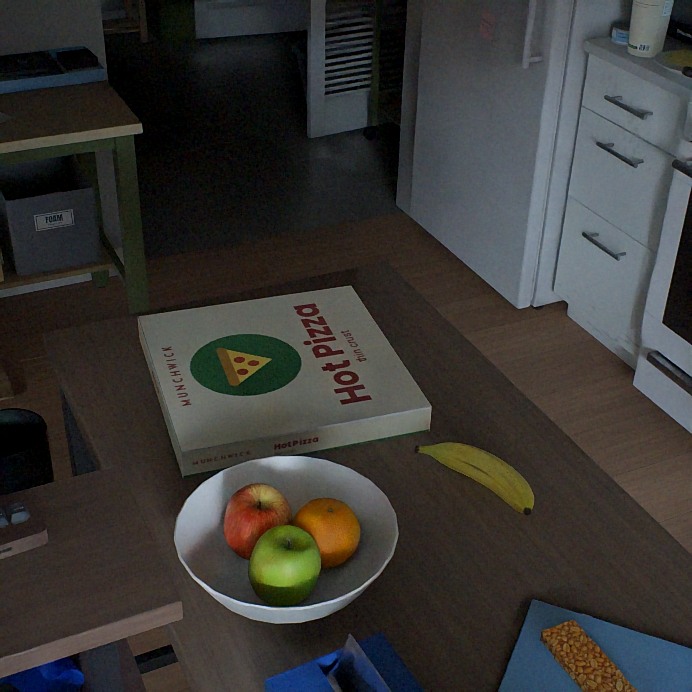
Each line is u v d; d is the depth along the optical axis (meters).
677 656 1.082
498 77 3.191
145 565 0.931
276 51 5.677
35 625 0.871
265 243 3.815
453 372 1.516
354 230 3.919
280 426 1.331
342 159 4.473
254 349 1.477
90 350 1.541
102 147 2.747
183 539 1.124
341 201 4.126
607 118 2.933
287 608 1.032
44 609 0.886
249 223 3.946
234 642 1.091
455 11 3.330
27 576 0.917
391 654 1.020
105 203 3.446
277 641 1.094
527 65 2.956
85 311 3.391
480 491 1.300
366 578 1.127
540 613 1.127
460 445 1.314
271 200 4.118
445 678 1.059
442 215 3.699
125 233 2.885
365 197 4.162
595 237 3.102
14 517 0.936
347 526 1.129
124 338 1.570
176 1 5.680
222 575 1.146
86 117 2.746
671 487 2.733
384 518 1.161
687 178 2.624
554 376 3.146
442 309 3.456
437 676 1.061
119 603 0.893
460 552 1.210
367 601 1.143
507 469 1.280
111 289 3.512
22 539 0.933
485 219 3.441
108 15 5.900
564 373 3.161
